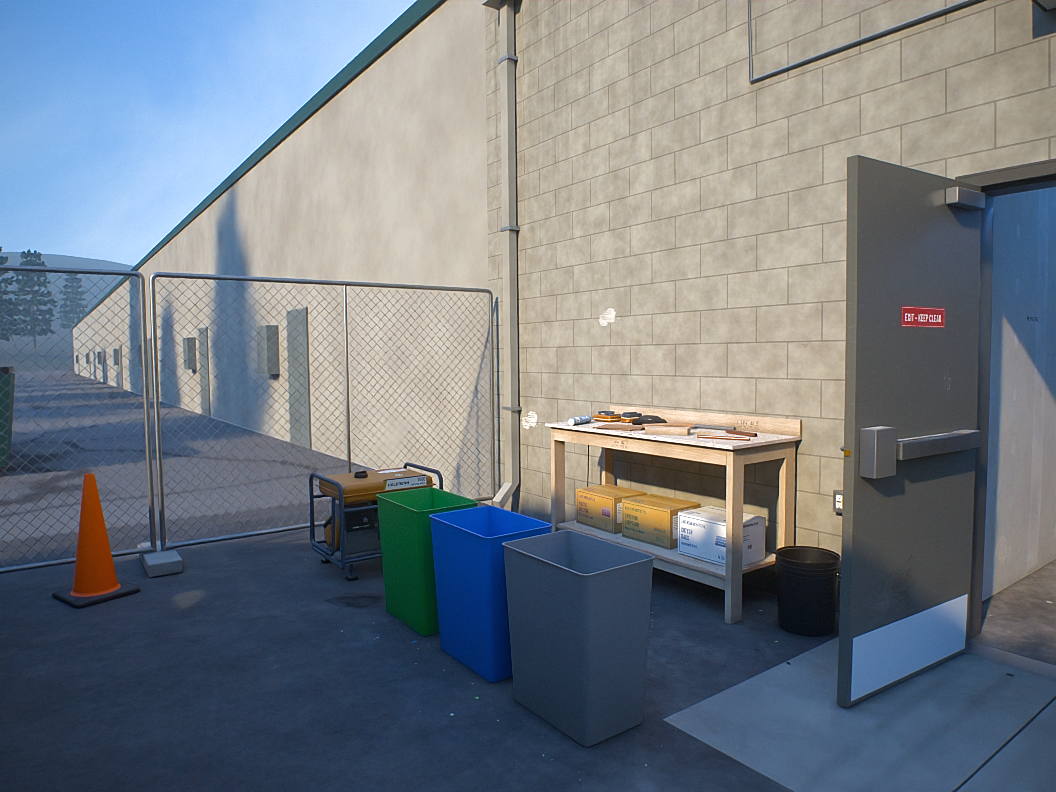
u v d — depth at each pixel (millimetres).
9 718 2543
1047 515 4235
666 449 3744
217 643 3260
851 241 2492
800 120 3625
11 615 3596
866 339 2526
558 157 5278
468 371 6491
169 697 2729
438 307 6908
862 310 2506
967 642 3034
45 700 2688
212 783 2166
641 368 4664
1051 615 3437
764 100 3796
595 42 4883
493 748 2371
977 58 2918
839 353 3513
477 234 6262
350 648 3206
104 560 3893
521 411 5822
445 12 6562
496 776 2208
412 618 3418
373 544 4379
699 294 4235
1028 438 3971
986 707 2560
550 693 2505
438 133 6764
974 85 2935
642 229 4599
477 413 6394
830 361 3555
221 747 2374
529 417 5733
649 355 4599
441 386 6927
